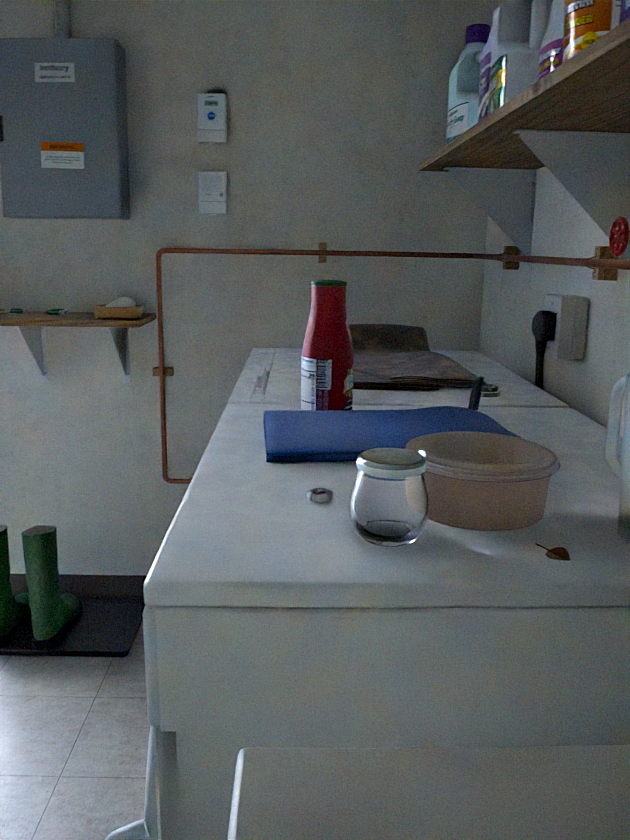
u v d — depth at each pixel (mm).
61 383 2269
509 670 585
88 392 2277
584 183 1182
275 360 1662
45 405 2284
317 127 2113
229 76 2075
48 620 2113
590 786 391
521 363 1834
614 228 970
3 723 1799
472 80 1627
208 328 2240
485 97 1431
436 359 1487
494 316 2095
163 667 578
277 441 901
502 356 2008
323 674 582
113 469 2337
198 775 602
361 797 383
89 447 2318
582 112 998
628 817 369
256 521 690
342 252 2145
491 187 1738
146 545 2399
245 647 575
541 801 380
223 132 2082
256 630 572
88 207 2032
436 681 586
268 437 913
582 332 1413
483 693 589
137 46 2050
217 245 2184
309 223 2175
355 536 659
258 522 688
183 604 566
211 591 563
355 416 1036
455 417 1015
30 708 1863
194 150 2120
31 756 1685
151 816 764
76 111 1973
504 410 1187
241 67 2070
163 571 580
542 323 1428
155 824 760
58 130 1983
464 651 580
